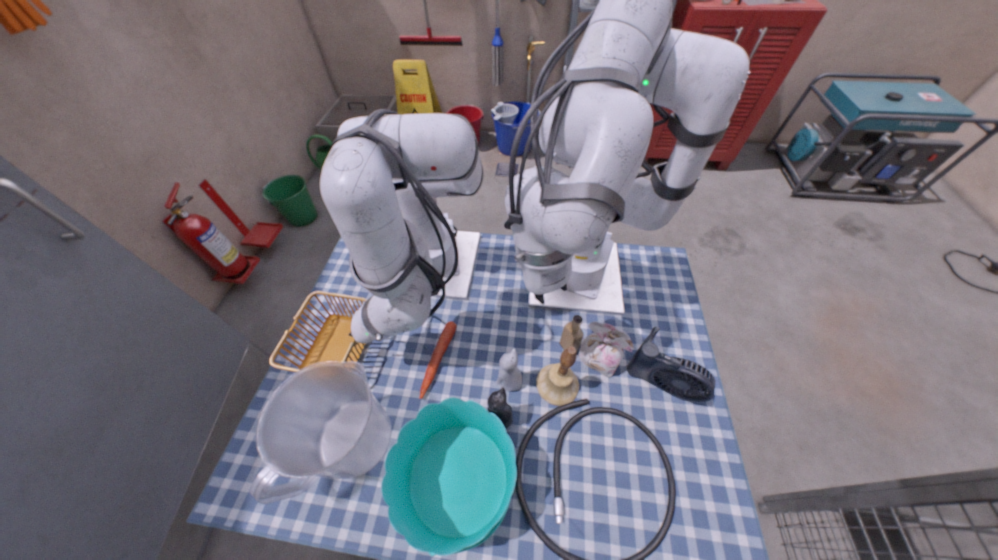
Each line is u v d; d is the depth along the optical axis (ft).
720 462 1.853
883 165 6.235
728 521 1.697
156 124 4.629
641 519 1.715
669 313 2.418
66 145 3.759
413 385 2.170
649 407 2.039
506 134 7.620
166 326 3.472
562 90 1.113
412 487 1.824
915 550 3.597
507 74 7.678
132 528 3.065
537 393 2.112
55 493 2.543
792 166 6.979
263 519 1.769
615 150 1.041
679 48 1.272
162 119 4.697
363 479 1.864
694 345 2.266
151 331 3.318
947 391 4.558
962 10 5.802
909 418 4.375
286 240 6.704
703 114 1.321
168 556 3.379
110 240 2.991
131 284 3.151
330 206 1.192
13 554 2.307
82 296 2.769
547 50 7.184
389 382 2.187
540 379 2.126
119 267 3.055
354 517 1.761
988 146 6.439
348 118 7.500
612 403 2.060
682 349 2.252
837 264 5.889
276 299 5.857
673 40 1.284
